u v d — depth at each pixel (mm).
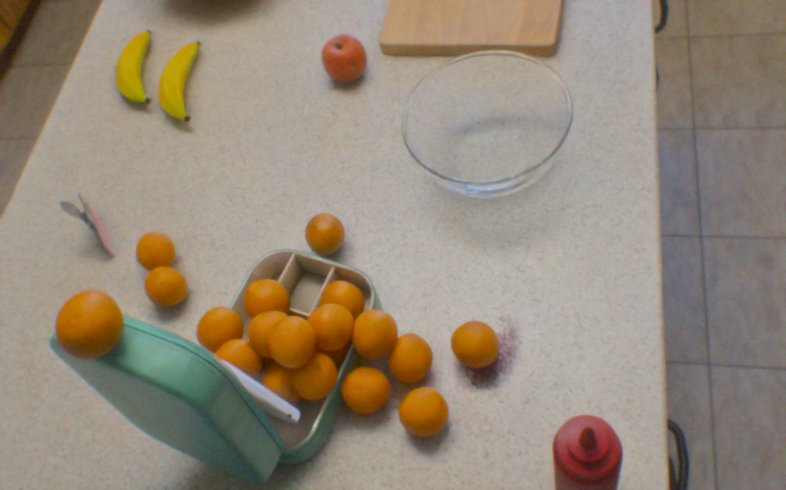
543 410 791
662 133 2026
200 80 1160
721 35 2151
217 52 1185
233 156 1066
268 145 1062
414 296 891
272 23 1192
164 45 1221
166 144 1106
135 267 1002
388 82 1074
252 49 1171
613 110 966
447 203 948
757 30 2133
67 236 1056
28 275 1035
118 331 575
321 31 1158
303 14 1187
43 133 1175
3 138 2582
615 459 588
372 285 861
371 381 796
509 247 897
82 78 1222
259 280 847
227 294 949
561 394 795
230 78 1148
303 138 1055
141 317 960
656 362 791
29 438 905
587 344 817
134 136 1129
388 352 810
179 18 1247
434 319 871
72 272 1021
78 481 863
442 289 888
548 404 793
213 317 830
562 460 597
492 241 907
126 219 1049
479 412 804
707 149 1971
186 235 1011
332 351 826
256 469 691
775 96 2009
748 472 1561
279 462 813
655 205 885
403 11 1110
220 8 1238
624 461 748
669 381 1690
